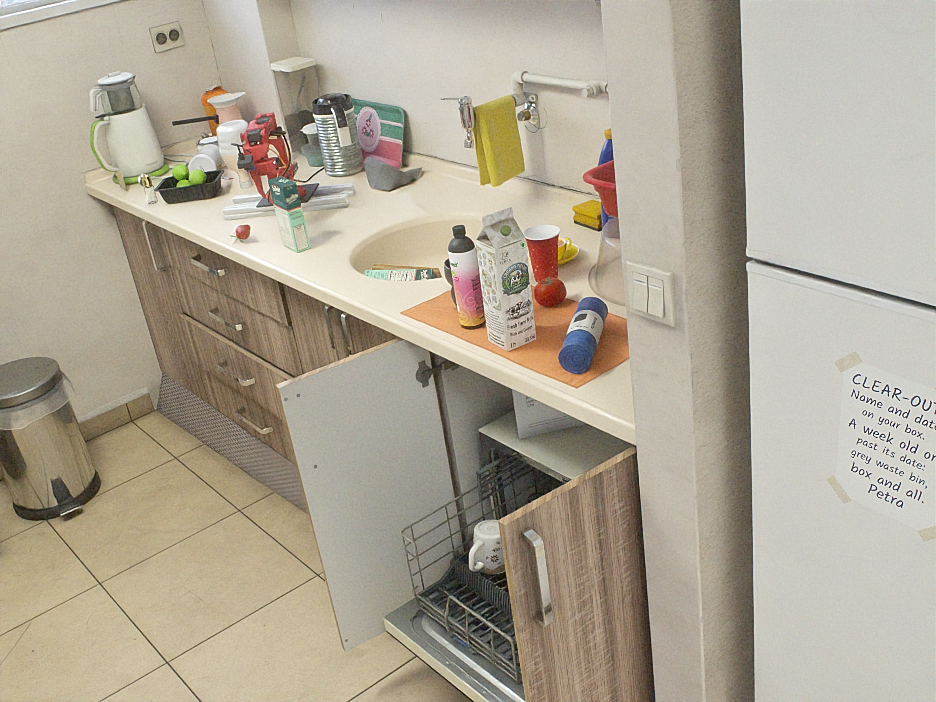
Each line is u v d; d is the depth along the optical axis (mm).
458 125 2951
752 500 1563
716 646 1788
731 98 1418
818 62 1193
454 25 2794
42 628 2869
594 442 2262
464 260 2061
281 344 2901
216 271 2953
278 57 3423
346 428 2231
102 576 3046
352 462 2266
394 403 2273
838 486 1417
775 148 1286
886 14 1106
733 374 1597
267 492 3323
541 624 1699
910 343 1242
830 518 1452
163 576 3007
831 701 1594
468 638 2178
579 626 1792
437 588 2352
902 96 1128
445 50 2865
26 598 2999
